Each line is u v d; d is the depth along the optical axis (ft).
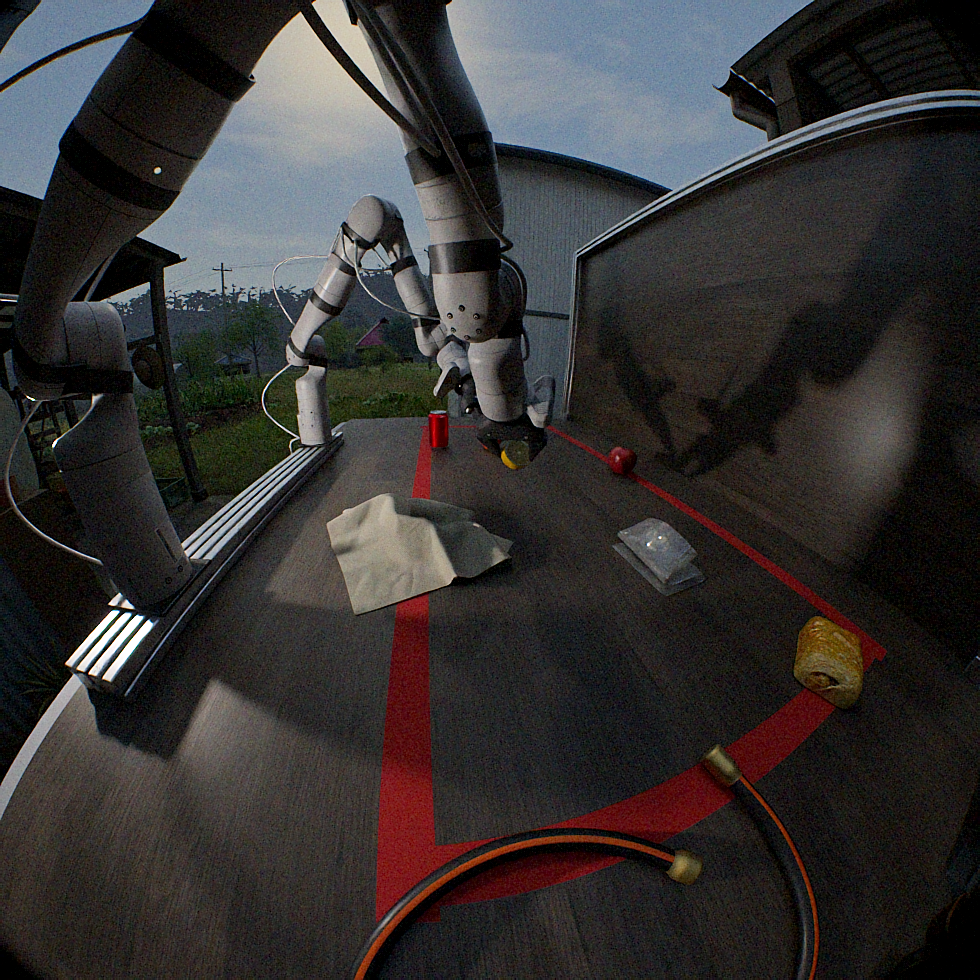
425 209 0.582
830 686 0.481
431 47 0.271
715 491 2.147
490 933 0.201
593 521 1.700
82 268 0.265
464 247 0.637
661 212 2.125
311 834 0.351
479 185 0.510
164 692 0.549
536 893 0.272
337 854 0.324
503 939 0.189
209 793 0.358
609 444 3.495
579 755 0.556
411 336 82.149
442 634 0.946
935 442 0.507
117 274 4.100
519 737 0.615
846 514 1.049
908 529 0.661
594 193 10.654
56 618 1.841
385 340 85.209
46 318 0.259
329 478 2.223
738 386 1.831
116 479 0.574
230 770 0.428
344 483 2.140
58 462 0.435
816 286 1.027
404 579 1.199
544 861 0.333
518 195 10.616
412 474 2.348
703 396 2.209
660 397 2.778
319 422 2.570
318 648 0.840
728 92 1.245
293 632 0.884
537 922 0.216
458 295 0.754
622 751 0.549
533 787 0.492
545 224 11.323
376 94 0.234
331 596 1.074
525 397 1.243
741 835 0.269
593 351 4.013
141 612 0.664
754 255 1.399
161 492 6.183
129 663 0.508
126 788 0.264
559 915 0.224
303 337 2.106
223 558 1.121
